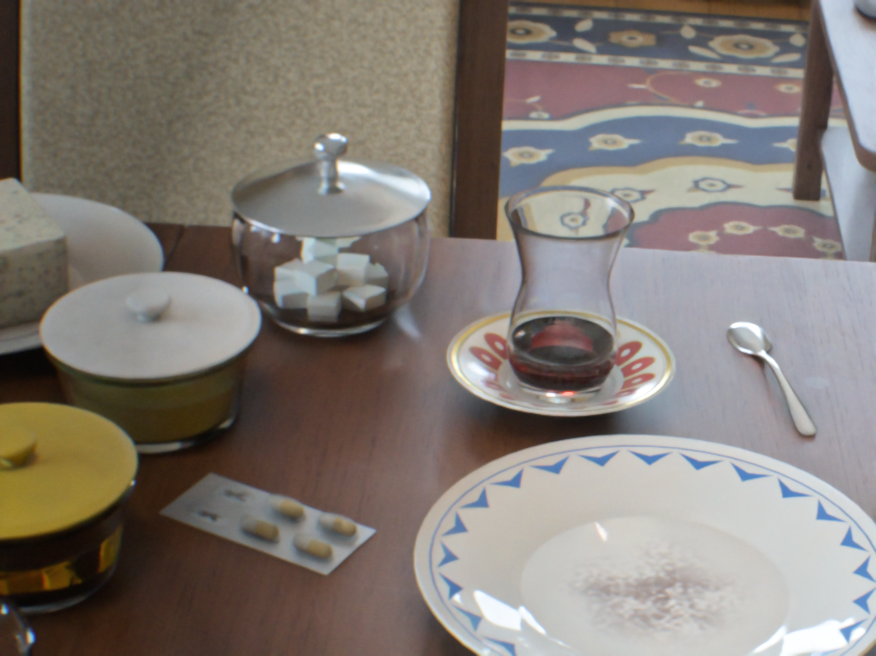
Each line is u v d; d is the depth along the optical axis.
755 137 3.388
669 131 3.374
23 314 0.956
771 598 0.817
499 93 1.376
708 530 0.858
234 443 0.889
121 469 0.767
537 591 0.803
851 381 1.005
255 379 0.945
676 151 3.296
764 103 3.544
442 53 1.355
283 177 0.980
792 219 3.088
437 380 0.963
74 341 0.856
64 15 1.310
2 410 0.796
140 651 0.741
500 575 0.805
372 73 1.353
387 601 0.793
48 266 0.955
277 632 0.765
